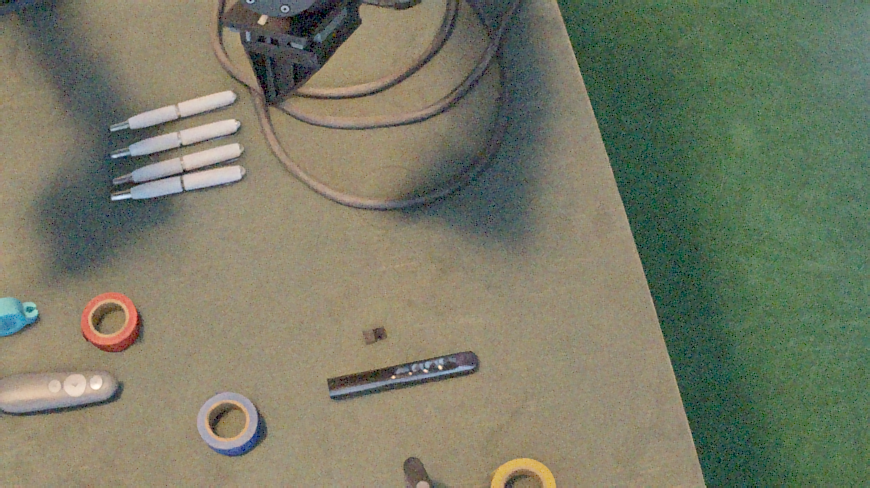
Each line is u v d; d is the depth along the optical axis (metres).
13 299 1.056
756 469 1.815
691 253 2.007
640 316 1.079
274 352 1.065
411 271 1.104
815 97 2.168
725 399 1.876
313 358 1.062
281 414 1.036
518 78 1.211
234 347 1.068
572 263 1.106
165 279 1.102
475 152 1.167
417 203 1.131
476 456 1.015
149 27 1.252
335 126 1.177
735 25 2.252
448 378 1.052
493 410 1.036
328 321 1.080
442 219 1.131
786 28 2.250
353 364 1.059
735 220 2.038
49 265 1.110
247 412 1.016
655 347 1.063
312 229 1.127
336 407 1.039
